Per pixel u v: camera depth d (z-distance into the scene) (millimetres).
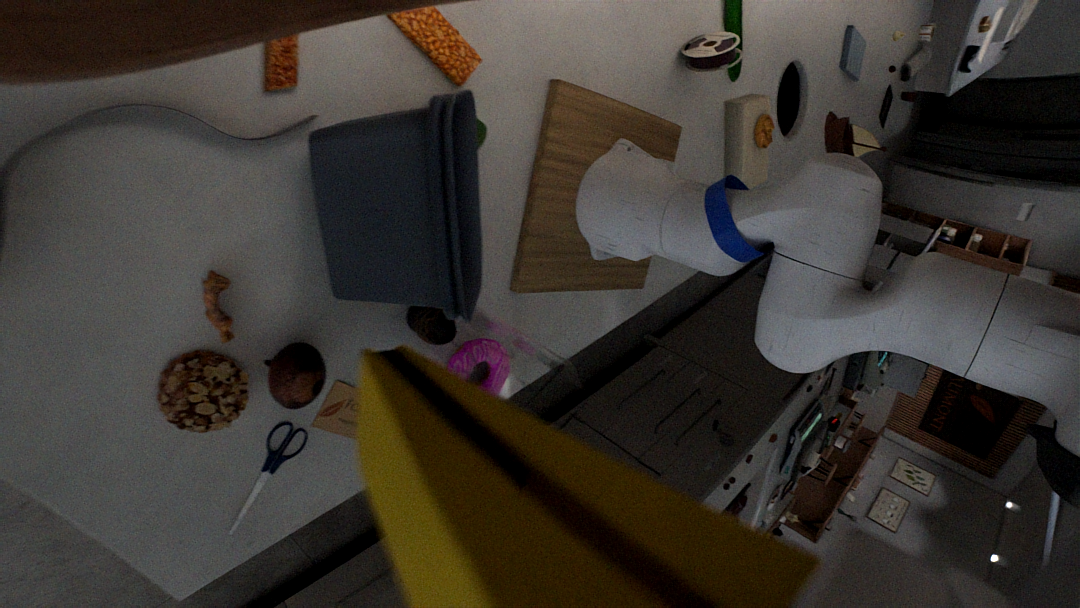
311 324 525
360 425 70
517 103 599
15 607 1109
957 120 6330
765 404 2158
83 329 363
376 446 61
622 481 50
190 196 392
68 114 312
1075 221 4052
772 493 2618
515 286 693
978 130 5777
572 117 642
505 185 635
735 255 572
